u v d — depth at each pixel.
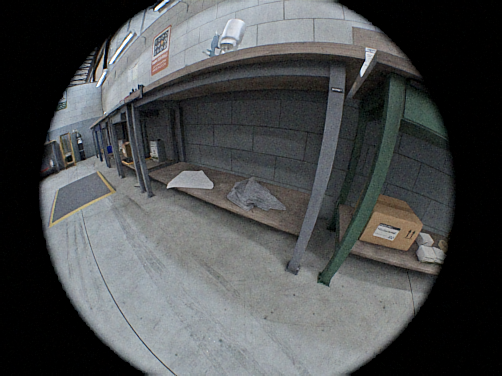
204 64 0.430
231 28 0.422
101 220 0.876
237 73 0.440
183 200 1.233
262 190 0.911
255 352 0.346
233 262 0.719
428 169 0.520
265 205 0.796
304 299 0.534
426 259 0.348
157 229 0.888
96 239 0.701
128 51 1.465
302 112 0.852
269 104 0.935
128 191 1.328
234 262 0.719
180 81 0.572
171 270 0.637
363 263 0.667
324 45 0.247
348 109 0.700
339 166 0.865
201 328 0.416
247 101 1.001
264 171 1.171
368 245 0.525
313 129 0.862
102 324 0.292
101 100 2.887
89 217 0.877
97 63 2.816
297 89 0.733
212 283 0.604
